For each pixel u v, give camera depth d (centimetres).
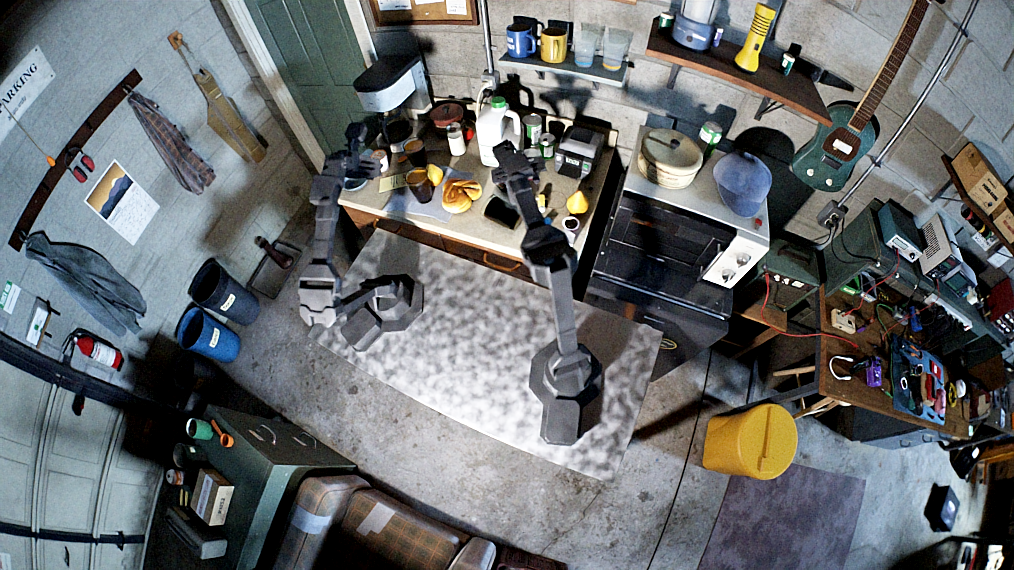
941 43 26.0
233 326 202.0
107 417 107.0
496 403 93.9
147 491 131.2
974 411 64.8
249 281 218.6
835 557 102.4
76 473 75.4
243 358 190.5
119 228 109.1
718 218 84.8
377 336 104.2
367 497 117.8
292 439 138.8
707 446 148.0
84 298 85.6
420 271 114.9
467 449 162.7
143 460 132.1
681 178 85.7
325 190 68.4
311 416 172.6
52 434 64.1
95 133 78.1
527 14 92.1
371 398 176.9
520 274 127.5
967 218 45.7
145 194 120.5
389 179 126.6
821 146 76.2
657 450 155.0
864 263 83.7
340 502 112.4
